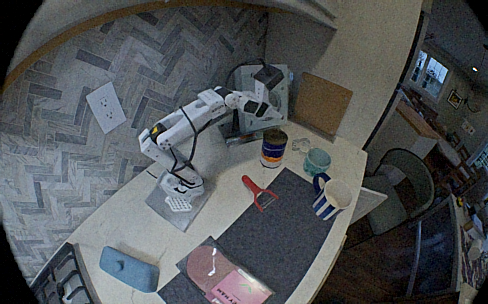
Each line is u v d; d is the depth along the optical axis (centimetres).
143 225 33.7
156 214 36.8
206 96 25.2
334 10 30.2
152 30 25.2
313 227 37.6
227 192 44.3
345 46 42.3
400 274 77.4
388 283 75.0
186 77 43.0
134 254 27.4
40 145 11.4
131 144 38.1
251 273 28.8
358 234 116.2
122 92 28.5
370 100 48.1
